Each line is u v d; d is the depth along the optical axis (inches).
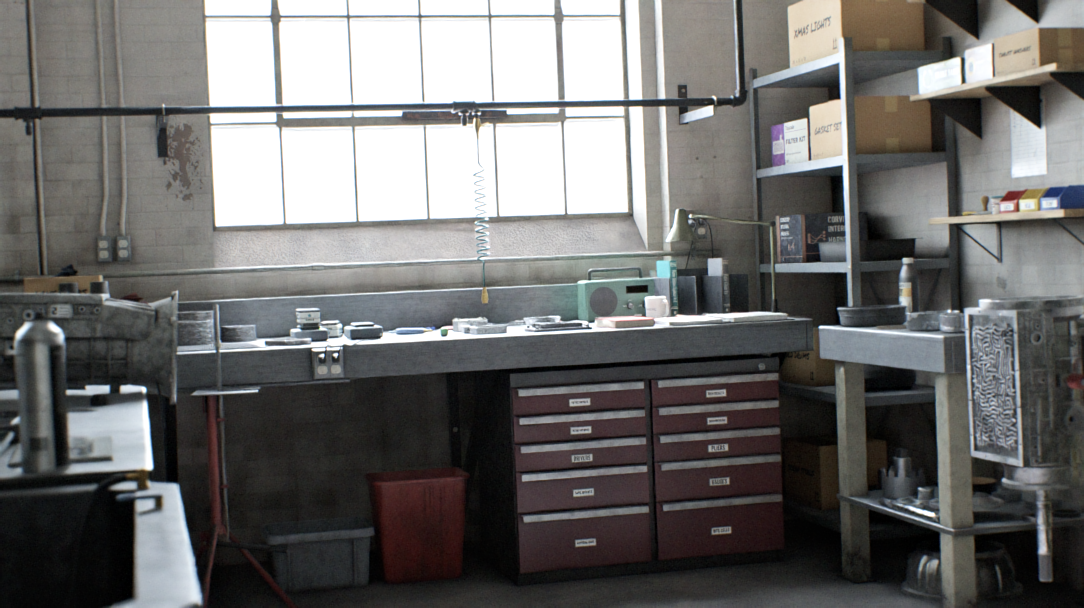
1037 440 166.95
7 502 83.31
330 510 254.91
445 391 259.24
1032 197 202.82
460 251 260.78
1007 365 168.32
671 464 227.98
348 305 250.13
